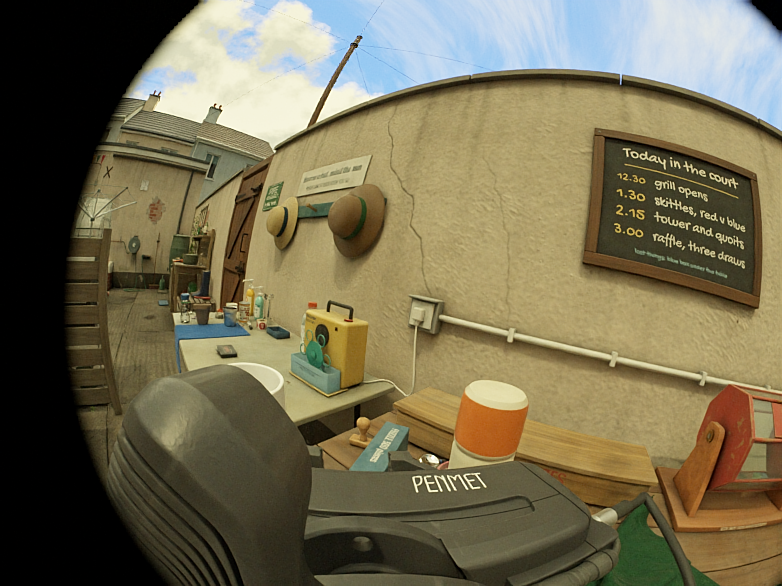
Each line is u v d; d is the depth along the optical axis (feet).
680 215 1.976
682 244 1.988
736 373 1.760
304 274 4.022
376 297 3.344
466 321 2.798
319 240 3.860
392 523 0.196
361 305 3.451
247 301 4.075
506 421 0.910
